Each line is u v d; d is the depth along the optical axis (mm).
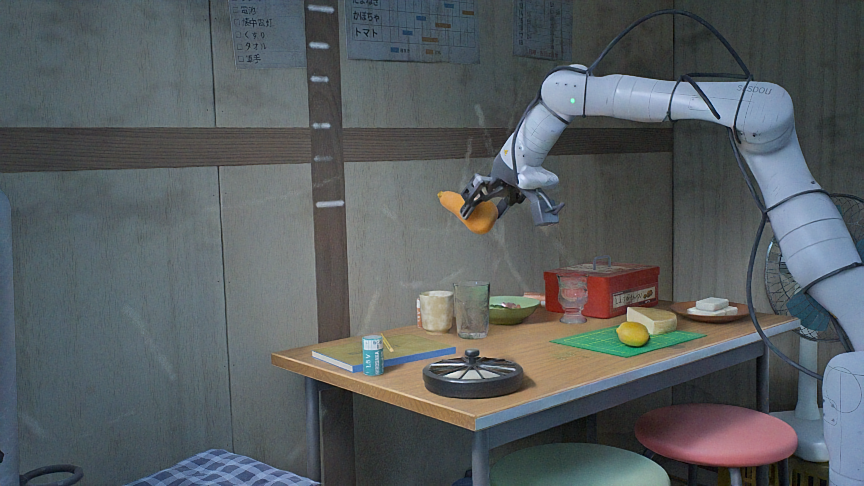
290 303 1600
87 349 1358
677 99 1306
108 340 1379
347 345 1533
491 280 1949
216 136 1479
